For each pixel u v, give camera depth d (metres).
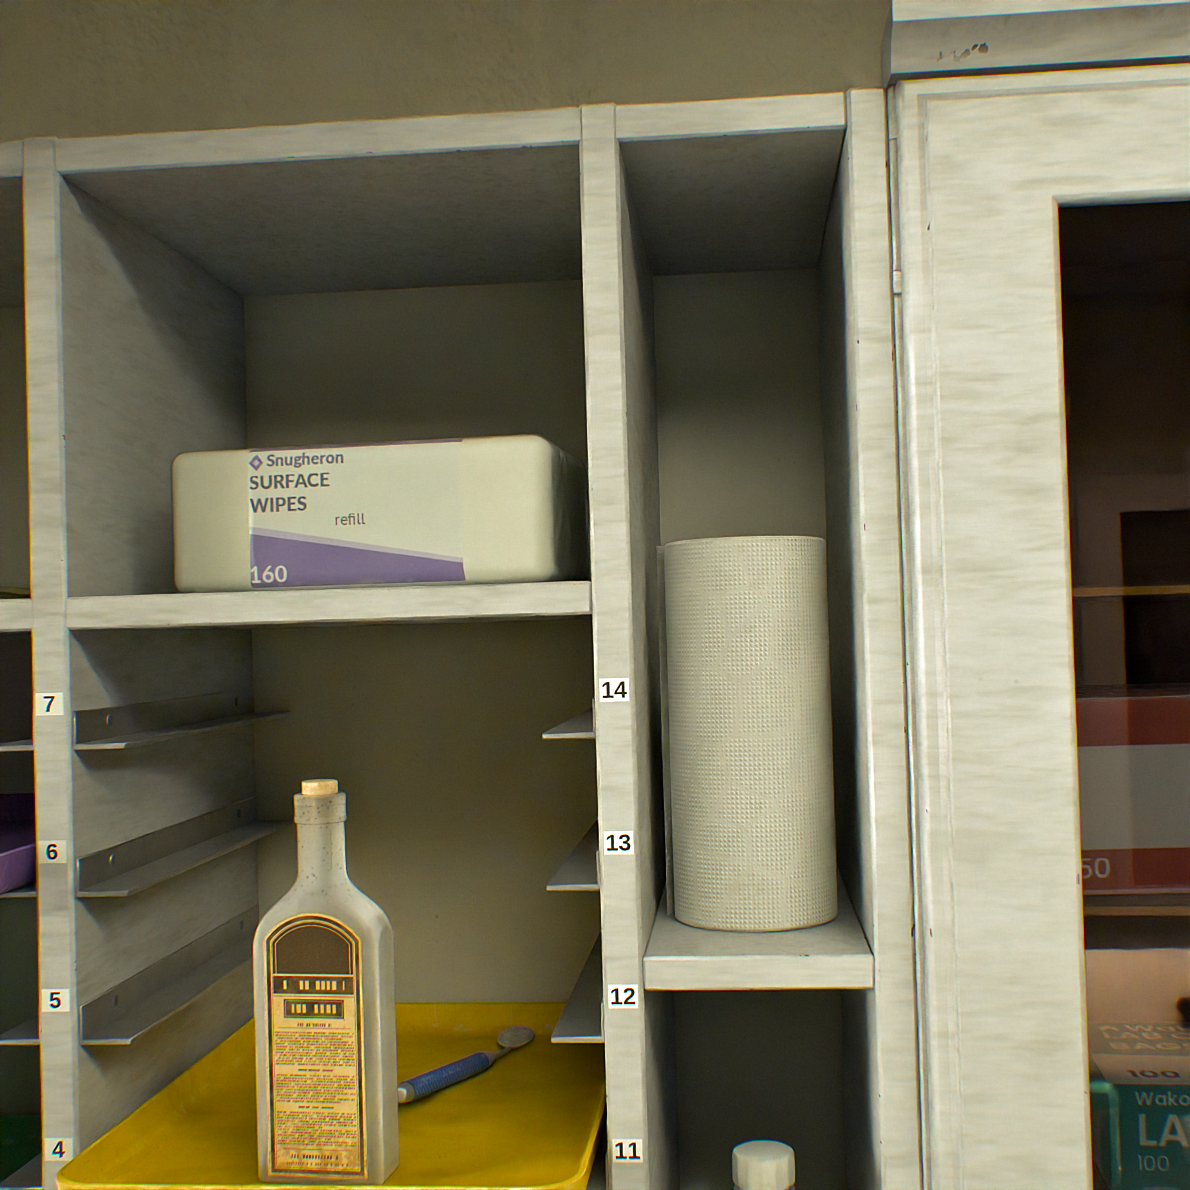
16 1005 1.067
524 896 1.035
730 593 0.792
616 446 0.742
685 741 0.808
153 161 0.767
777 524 1.025
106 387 0.823
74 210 0.789
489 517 0.782
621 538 0.741
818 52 1.035
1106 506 1.005
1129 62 0.711
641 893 0.745
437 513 0.786
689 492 1.031
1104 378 1.007
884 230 0.732
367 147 0.757
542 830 1.035
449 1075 0.881
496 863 1.038
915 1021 0.725
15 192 0.802
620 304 0.744
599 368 0.744
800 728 0.795
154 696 0.877
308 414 1.056
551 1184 0.687
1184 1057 0.811
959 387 0.704
